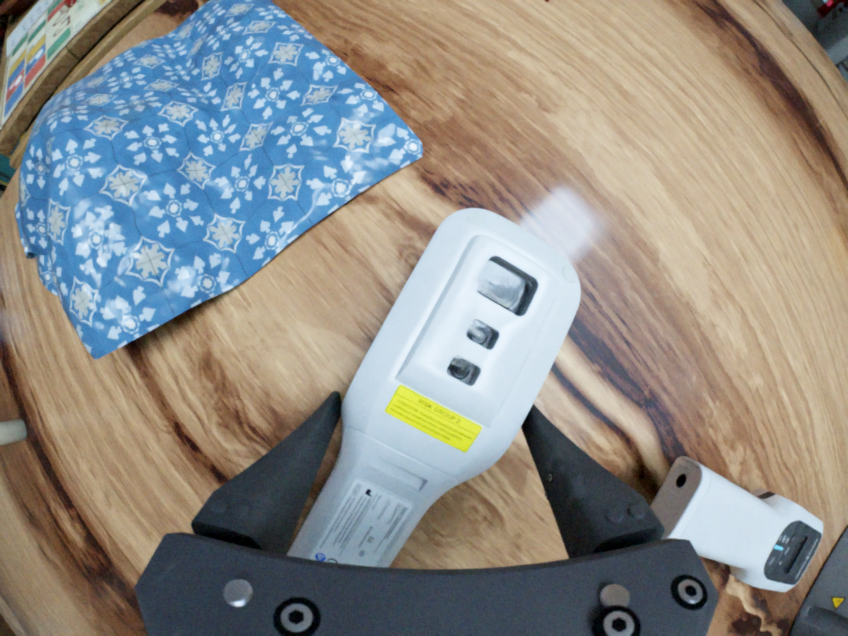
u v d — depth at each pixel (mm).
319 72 175
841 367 169
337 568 50
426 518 163
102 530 158
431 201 175
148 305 134
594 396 168
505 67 182
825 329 171
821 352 170
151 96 145
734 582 156
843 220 180
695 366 169
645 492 164
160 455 164
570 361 169
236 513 64
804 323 171
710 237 175
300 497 89
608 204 175
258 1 179
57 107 112
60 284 113
